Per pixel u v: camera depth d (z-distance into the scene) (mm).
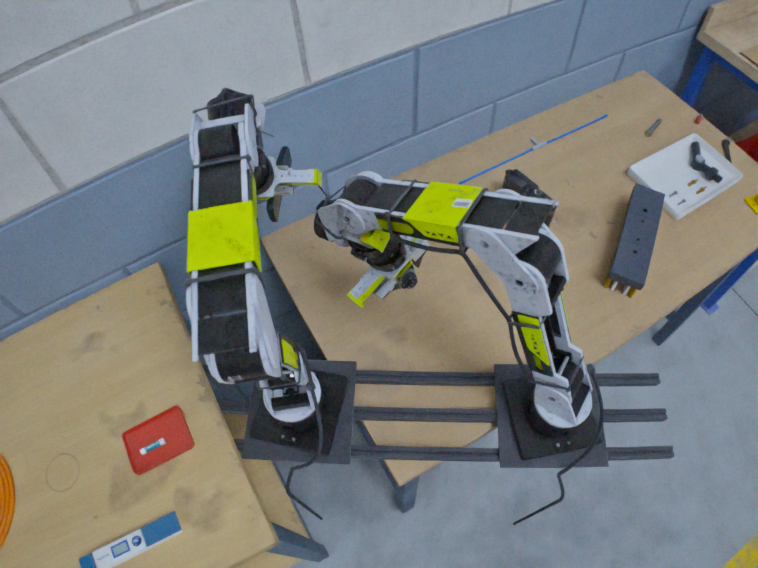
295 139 963
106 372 887
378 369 955
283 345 603
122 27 643
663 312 986
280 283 1299
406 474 854
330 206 688
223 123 625
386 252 703
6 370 895
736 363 1738
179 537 738
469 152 1231
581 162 1202
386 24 861
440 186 625
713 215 1106
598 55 1232
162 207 919
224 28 722
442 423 897
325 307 1028
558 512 1525
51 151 719
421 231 608
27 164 711
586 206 1132
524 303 608
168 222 954
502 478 1592
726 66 1351
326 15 790
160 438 819
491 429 891
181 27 686
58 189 776
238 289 490
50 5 567
